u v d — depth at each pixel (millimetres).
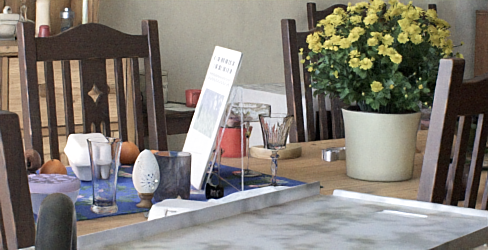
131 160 2887
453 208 1663
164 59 5149
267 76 5546
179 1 5167
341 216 1614
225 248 1411
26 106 2910
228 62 2617
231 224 1547
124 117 3101
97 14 4651
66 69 2992
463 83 1996
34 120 2912
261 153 3060
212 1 5285
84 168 2624
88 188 2552
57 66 4252
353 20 2714
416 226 1558
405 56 2711
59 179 2282
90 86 3037
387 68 2636
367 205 1696
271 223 1559
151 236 1464
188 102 4855
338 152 3070
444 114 1978
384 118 2722
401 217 1615
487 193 2128
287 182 2707
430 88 2762
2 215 2006
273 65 5563
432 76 2892
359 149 2762
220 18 5326
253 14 5449
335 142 3392
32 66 2916
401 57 2792
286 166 2949
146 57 3162
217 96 2621
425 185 2019
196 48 5257
